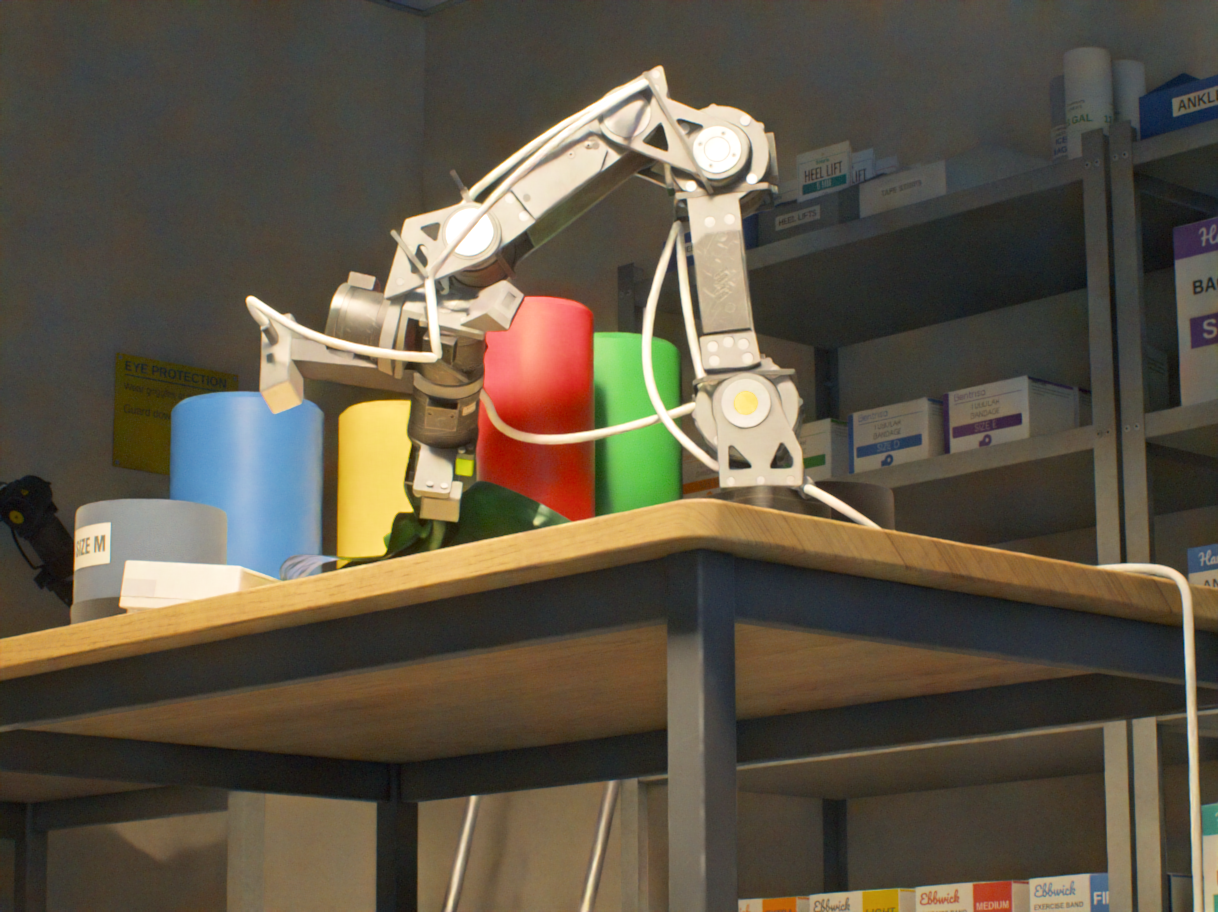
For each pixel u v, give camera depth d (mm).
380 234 5709
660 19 5364
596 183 2356
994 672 2505
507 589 2066
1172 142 3906
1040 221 4204
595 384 2624
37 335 5153
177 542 2623
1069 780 4467
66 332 5195
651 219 5310
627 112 2336
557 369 2505
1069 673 2516
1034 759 4224
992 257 4385
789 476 2267
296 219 5577
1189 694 2142
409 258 2330
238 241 5478
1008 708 2573
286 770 3066
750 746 2790
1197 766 2131
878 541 1997
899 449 4256
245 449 2836
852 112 4985
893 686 2586
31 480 4646
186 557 2626
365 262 5673
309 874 5366
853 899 4297
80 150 5272
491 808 5408
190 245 5404
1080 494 4238
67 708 2447
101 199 5287
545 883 5276
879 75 4951
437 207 5757
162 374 5315
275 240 5536
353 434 2895
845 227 4318
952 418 4194
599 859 4631
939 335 4778
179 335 5357
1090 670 2203
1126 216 3943
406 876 3140
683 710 1915
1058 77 4283
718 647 1922
